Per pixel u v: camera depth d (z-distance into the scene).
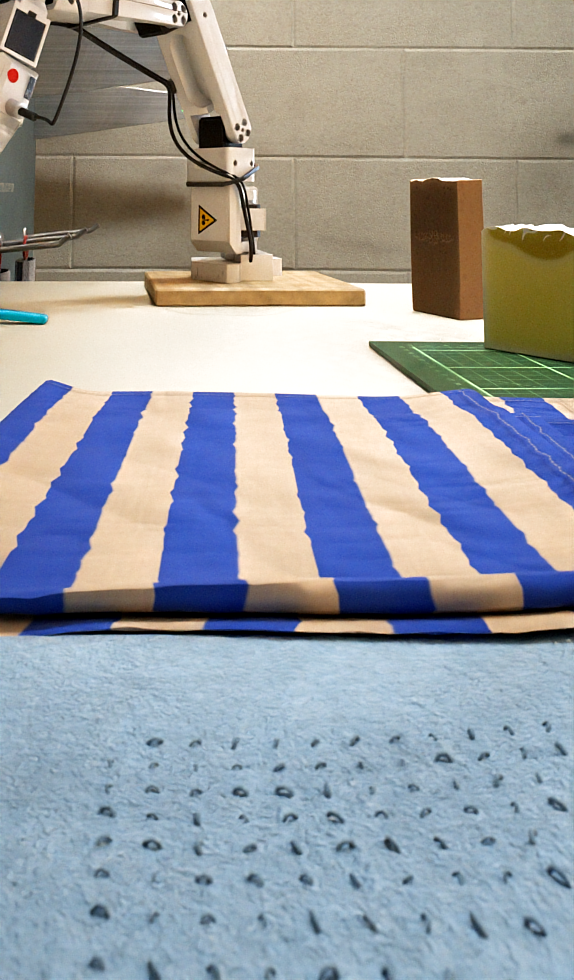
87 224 1.665
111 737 0.133
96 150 1.679
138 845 0.108
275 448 0.296
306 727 0.136
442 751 0.128
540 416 0.330
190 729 0.136
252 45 1.702
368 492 0.254
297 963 0.091
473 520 0.231
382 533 0.223
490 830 0.110
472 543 0.215
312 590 0.172
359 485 0.260
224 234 0.755
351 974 0.090
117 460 0.283
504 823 0.111
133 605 0.173
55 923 0.094
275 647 0.162
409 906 0.098
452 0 1.716
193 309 0.692
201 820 0.114
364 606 0.171
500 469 0.271
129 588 0.173
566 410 0.351
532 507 0.238
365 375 0.444
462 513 0.237
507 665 0.153
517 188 1.685
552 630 0.166
